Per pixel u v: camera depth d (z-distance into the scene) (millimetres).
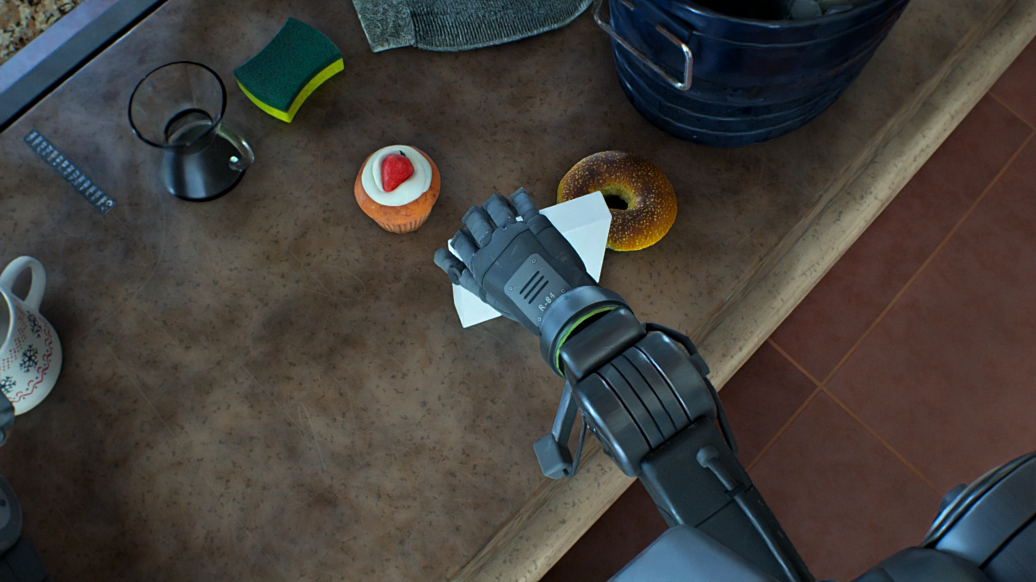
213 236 989
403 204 942
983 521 382
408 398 932
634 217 970
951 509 402
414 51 1069
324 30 1078
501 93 1052
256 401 929
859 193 1135
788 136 1038
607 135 1035
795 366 1593
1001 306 1635
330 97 1048
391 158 934
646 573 165
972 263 1663
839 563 1481
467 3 1090
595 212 861
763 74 889
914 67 1074
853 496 1518
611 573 1474
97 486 897
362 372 941
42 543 876
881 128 1045
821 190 1017
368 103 1045
